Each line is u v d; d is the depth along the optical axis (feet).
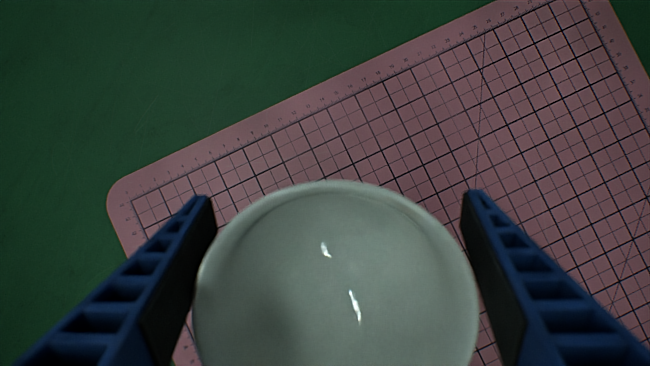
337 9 1.213
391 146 1.184
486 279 0.328
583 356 0.241
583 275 1.159
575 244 1.163
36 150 1.211
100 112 1.212
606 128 1.176
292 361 0.438
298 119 1.192
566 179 1.171
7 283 1.196
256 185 1.186
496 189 1.174
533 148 1.177
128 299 0.311
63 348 0.259
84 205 1.201
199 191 1.189
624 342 0.236
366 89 1.193
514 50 1.190
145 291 0.293
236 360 0.386
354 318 0.477
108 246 1.195
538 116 1.181
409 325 0.439
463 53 1.192
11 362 1.186
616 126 1.175
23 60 1.224
